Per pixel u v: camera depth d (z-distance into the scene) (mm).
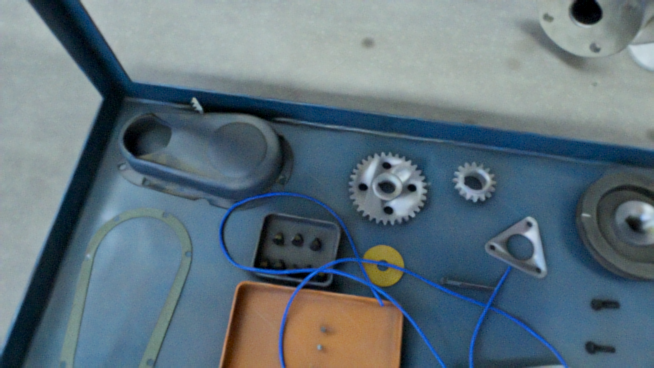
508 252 498
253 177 500
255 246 504
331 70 765
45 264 471
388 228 512
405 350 463
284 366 452
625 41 662
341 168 541
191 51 779
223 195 519
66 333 468
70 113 732
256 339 464
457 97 745
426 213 519
